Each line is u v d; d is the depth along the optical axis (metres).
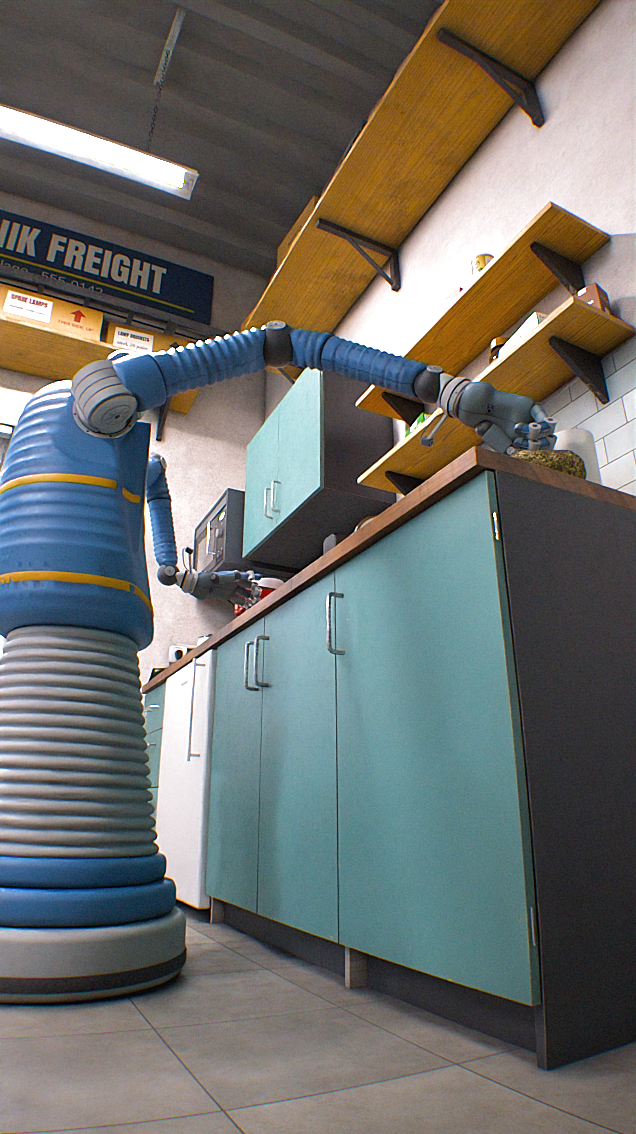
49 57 2.922
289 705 1.612
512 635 0.974
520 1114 0.647
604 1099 0.665
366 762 1.249
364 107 3.299
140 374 1.424
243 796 1.793
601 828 0.932
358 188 2.480
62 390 1.520
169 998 1.119
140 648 1.602
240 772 1.842
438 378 1.435
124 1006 1.057
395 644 1.223
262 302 3.075
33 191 3.752
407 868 1.079
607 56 1.738
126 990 1.113
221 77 3.072
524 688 0.948
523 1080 0.742
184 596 3.463
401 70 2.039
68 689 1.325
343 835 1.282
